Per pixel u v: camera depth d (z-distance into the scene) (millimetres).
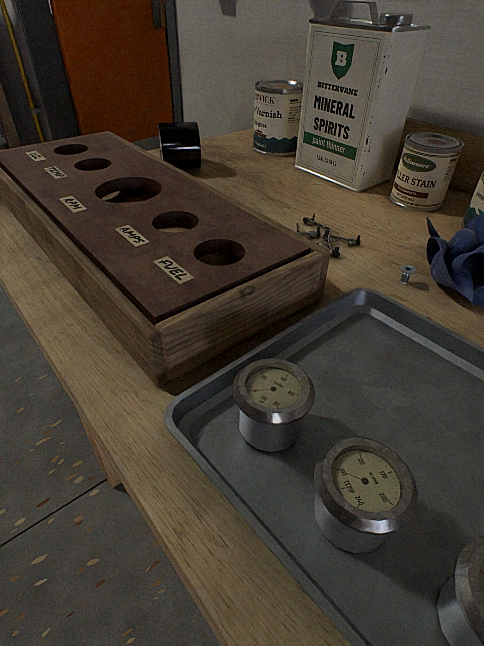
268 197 698
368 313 455
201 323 361
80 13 2271
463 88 692
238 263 410
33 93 2535
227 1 1019
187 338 359
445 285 470
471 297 456
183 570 260
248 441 321
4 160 621
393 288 499
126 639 932
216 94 1194
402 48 596
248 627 236
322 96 695
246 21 998
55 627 947
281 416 283
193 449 297
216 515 285
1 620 955
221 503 292
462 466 314
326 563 260
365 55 609
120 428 338
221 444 325
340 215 650
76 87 2432
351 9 786
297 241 447
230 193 708
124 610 974
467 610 199
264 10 944
